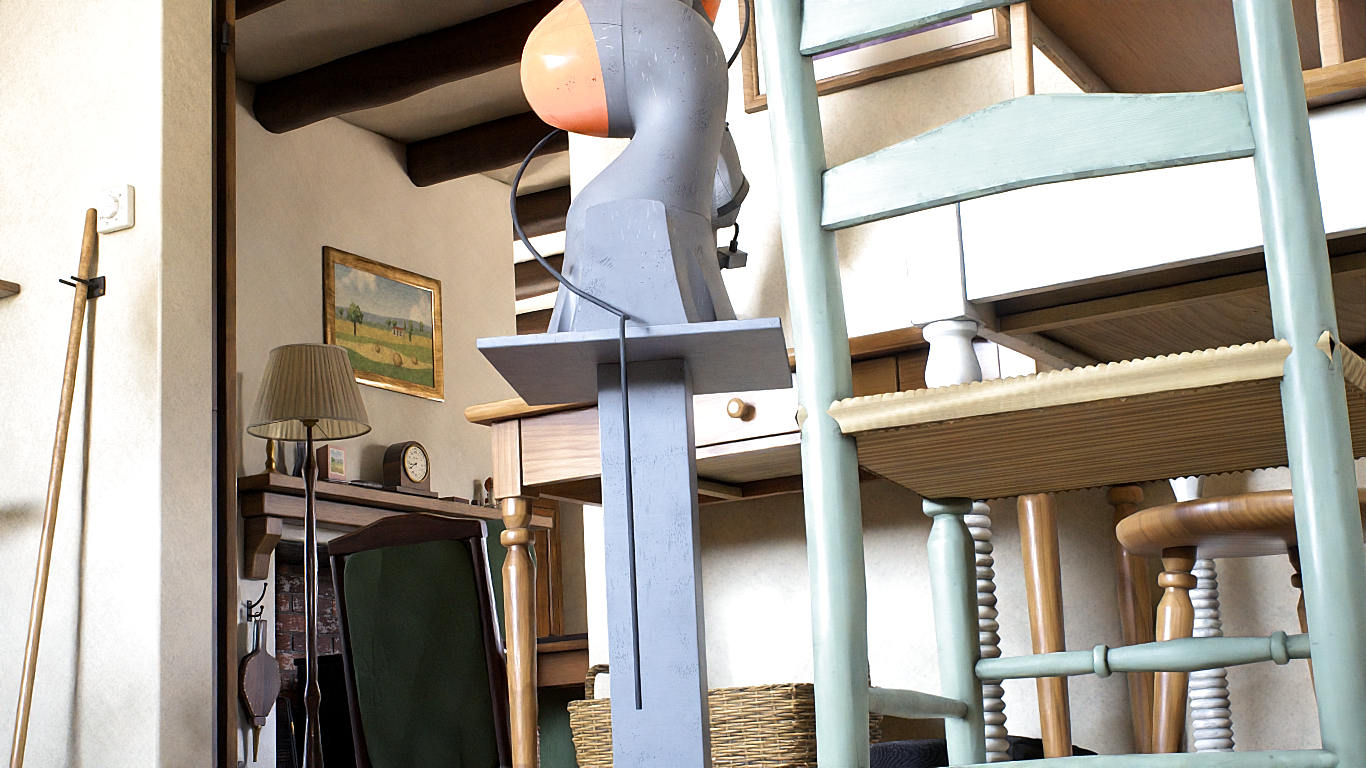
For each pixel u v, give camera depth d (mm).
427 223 7675
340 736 6802
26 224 4121
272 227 6908
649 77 2276
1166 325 2029
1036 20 2109
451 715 5548
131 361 3893
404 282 7481
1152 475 1603
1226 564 2694
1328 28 1834
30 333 4064
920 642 2915
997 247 1787
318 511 6728
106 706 3787
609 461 2216
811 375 1358
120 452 3871
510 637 2801
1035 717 2805
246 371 6689
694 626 2170
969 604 1654
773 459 2840
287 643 7302
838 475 1341
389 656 5644
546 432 2822
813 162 1370
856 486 1349
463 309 7791
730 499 3060
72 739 3823
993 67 2992
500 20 6394
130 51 4030
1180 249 1696
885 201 1348
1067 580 2810
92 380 3944
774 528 3074
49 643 3897
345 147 7316
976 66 3008
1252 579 2672
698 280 2236
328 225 7167
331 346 6024
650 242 2172
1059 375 1284
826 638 1319
